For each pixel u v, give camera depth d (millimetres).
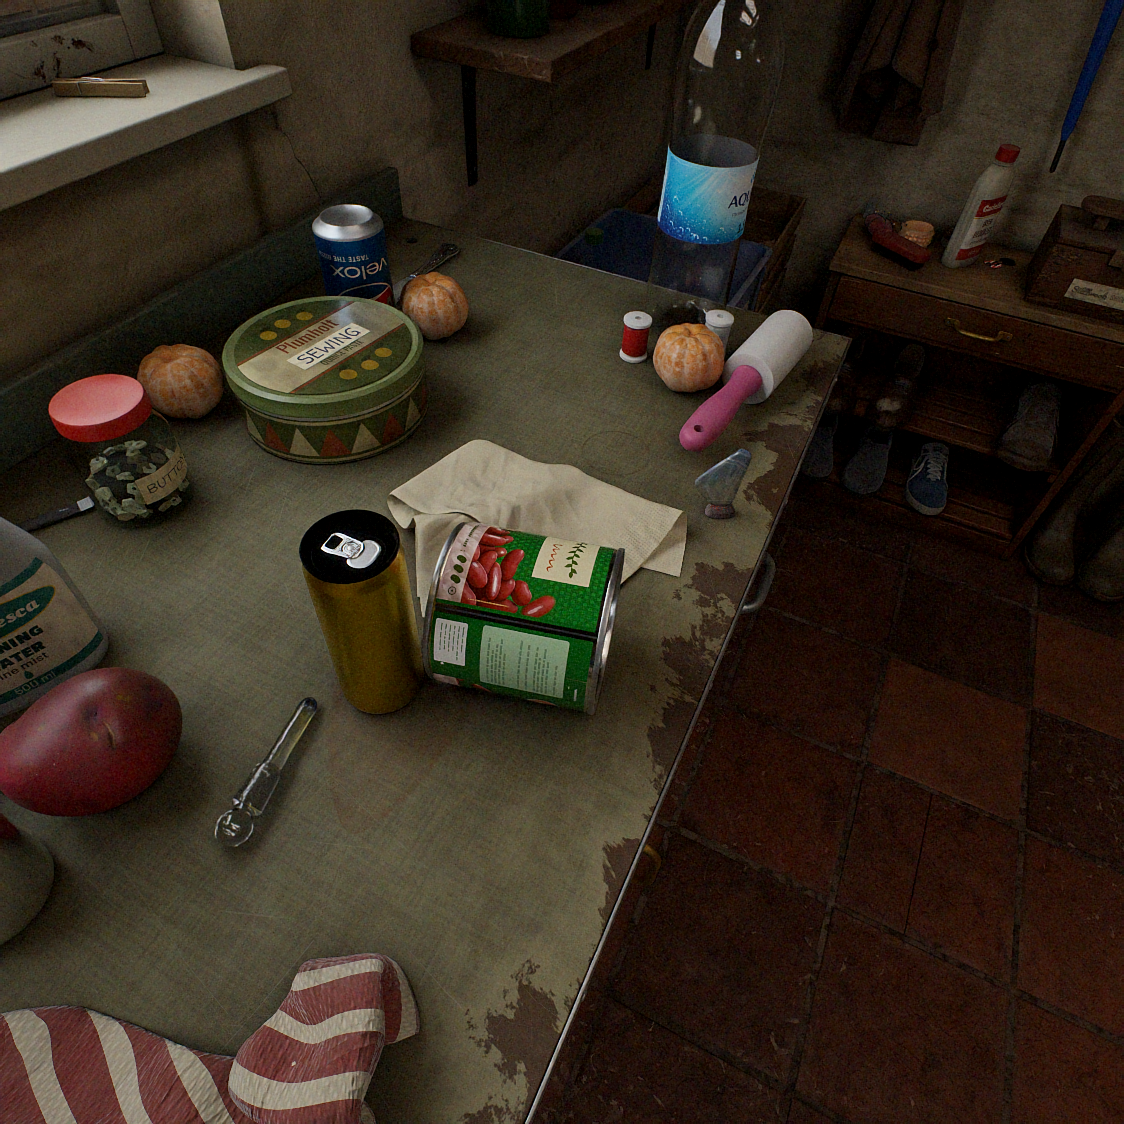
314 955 370
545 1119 1048
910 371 1824
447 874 400
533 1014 357
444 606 411
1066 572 1753
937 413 1755
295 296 801
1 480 589
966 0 1393
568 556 423
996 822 1374
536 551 425
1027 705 1553
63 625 441
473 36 871
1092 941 1241
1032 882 1303
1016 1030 1148
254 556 547
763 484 627
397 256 872
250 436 634
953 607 1723
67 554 540
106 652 485
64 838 404
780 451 658
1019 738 1496
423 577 527
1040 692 1573
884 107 1505
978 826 1367
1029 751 1480
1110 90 1387
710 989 1167
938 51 1330
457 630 411
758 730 1483
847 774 1427
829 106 1601
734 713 1507
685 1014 1143
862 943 1222
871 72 1430
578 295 829
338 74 792
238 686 472
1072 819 1385
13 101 602
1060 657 1639
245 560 544
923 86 1371
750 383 669
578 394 702
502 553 422
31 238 572
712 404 638
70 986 357
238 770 434
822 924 1242
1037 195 1543
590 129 1404
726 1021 1139
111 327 636
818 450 1888
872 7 1418
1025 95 1446
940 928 1244
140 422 514
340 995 327
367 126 860
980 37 1419
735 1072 1094
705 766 1425
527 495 569
